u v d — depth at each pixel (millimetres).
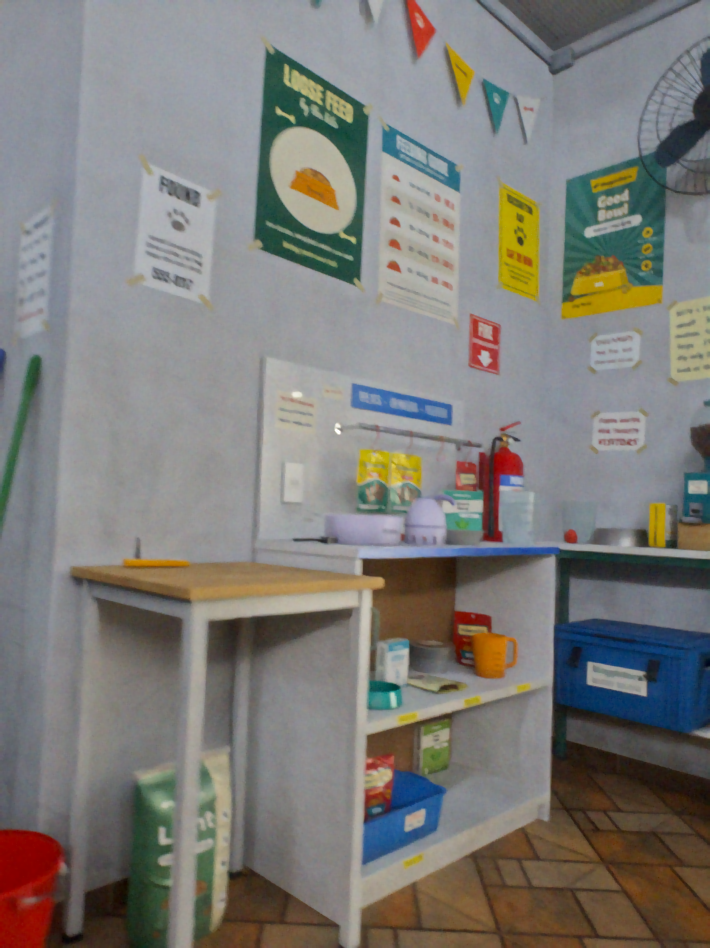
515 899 1763
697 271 2603
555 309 3012
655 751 2605
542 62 3031
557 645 2501
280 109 2025
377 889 1737
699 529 2315
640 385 2729
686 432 2596
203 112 1849
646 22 2783
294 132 2058
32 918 1262
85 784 1544
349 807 1527
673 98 2446
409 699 1906
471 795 2189
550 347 3018
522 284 2898
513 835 2121
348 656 1656
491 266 2750
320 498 2089
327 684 1701
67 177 1647
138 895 1485
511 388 2837
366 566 2220
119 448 1677
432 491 2450
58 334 1628
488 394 2726
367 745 2214
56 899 1562
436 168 2517
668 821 2262
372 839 1731
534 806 2180
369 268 2276
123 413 1685
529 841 2085
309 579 1462
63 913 1565
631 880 1878
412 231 2418
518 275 2877
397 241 2365
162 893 1477
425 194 2470
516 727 2325
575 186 2978
